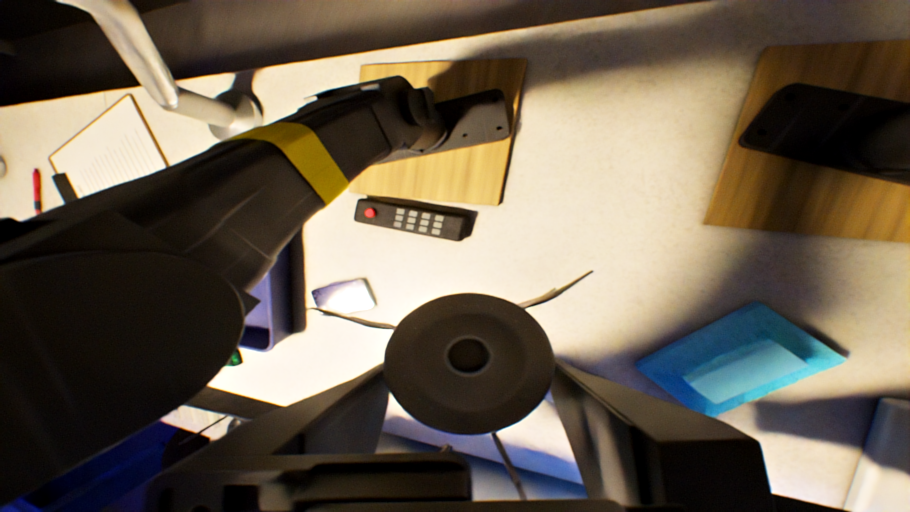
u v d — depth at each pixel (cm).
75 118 58.4
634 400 8.1
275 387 53.2
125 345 7.7
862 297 28.2
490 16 129.9
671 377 32.4
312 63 41.5
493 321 12.4
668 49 29.7
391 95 22.9
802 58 26.3
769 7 27.1
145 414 8.0
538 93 33.7
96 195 11.2
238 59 172.2
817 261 28.7
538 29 32.7
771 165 28.0
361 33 148.2
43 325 6.5
